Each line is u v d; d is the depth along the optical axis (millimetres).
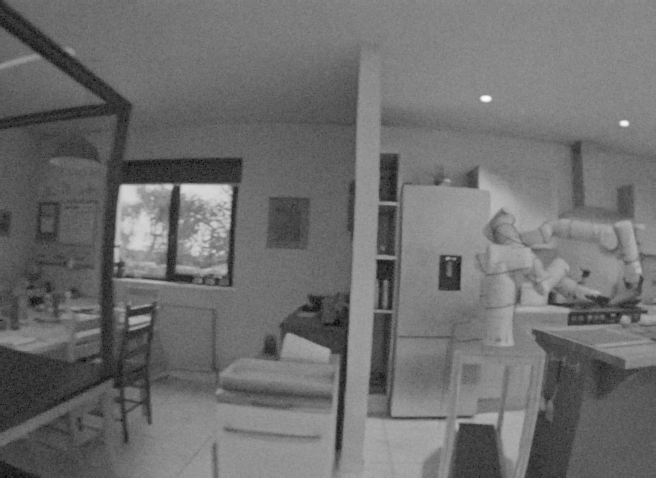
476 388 3098
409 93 3099
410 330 3149
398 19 2047
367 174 2326
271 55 2566
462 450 1984
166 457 2175
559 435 1661
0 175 3462
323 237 3928
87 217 4055
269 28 2209
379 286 3686
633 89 2290
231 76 2899
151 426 2610
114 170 1321
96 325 1860
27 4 1578
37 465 1466
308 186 3957
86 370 1277
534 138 3806
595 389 1518
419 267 3168
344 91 3154
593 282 3758
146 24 2060
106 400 1278
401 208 3329
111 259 1318
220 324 3941
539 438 1868
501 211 2012
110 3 1776
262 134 4005
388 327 3616
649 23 1489
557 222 2055
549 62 2246
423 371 3129
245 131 4015
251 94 3263
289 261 3934
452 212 3173
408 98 3203
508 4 1730
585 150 3597
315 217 3941
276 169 3981
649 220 3436
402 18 2032
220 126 4032
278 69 2785
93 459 1935
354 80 2933
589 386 1521
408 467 2282
